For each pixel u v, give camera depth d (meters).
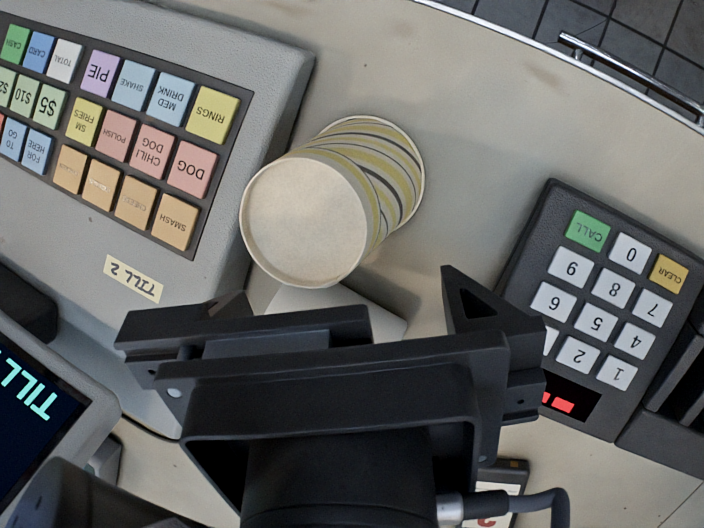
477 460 0.132
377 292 0.340
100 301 0.323
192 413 0.131
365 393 0.128
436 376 0.129
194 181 0.285
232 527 0.489
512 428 0.349
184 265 0.303
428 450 0.137
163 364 0.143
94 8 0.287
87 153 0.303
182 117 0.281
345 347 0.137
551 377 0.277
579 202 0.257
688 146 0.249
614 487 0.344
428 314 0.335
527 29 1.027
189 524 0.079
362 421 0.121
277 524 0.106
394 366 0.132
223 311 0.180
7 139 0.312
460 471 0.164
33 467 0.229
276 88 0.273
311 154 0.207
